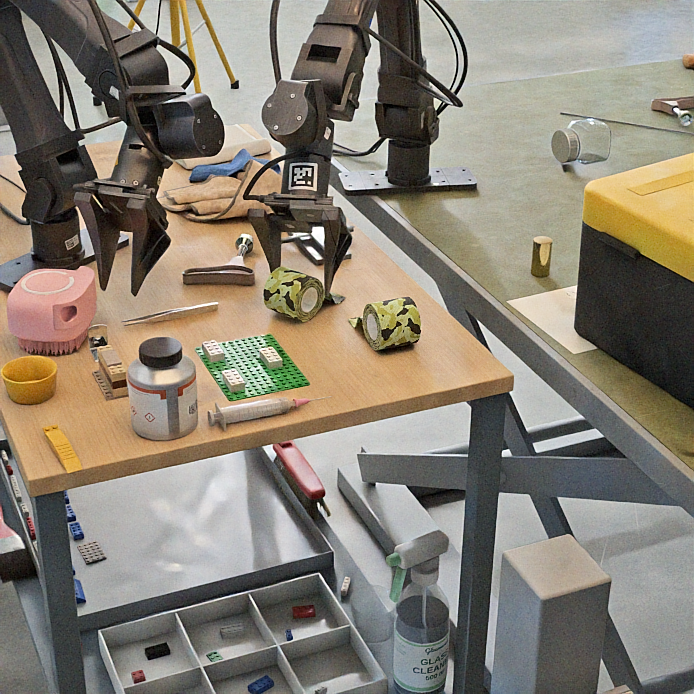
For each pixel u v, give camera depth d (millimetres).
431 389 1490
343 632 1872
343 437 2873
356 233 1855
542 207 1942
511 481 2033
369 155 2116
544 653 1310
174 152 1544
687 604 2406
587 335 1582
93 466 1352
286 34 5533
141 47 1559
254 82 4978
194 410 1400
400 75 1860
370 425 2916
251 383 1494
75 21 1542
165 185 1999
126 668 1838
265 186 1889
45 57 5220
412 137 1930
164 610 1950
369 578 2460
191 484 2221
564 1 6040
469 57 5281
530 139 2187
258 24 5658
